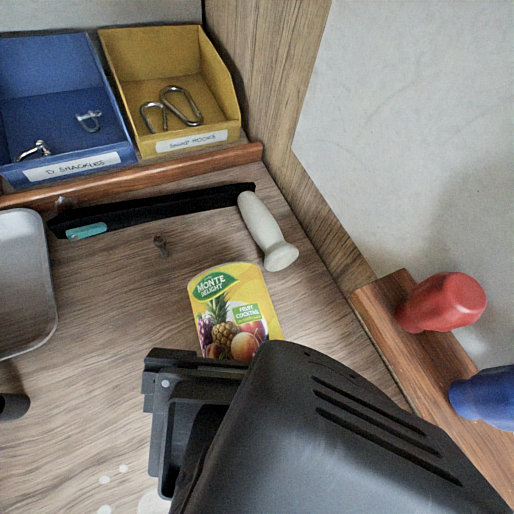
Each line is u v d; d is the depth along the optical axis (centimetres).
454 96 15.3
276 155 38.0
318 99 25.3
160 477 15.5
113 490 22.9
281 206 38.6
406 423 6.7
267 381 5.6
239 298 23.9
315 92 25.4
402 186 20.3
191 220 35.5
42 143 35.2
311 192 33.2
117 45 40.3
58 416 24.6
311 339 30.9
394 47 17.4
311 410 5.3
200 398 15.2
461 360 19.6
